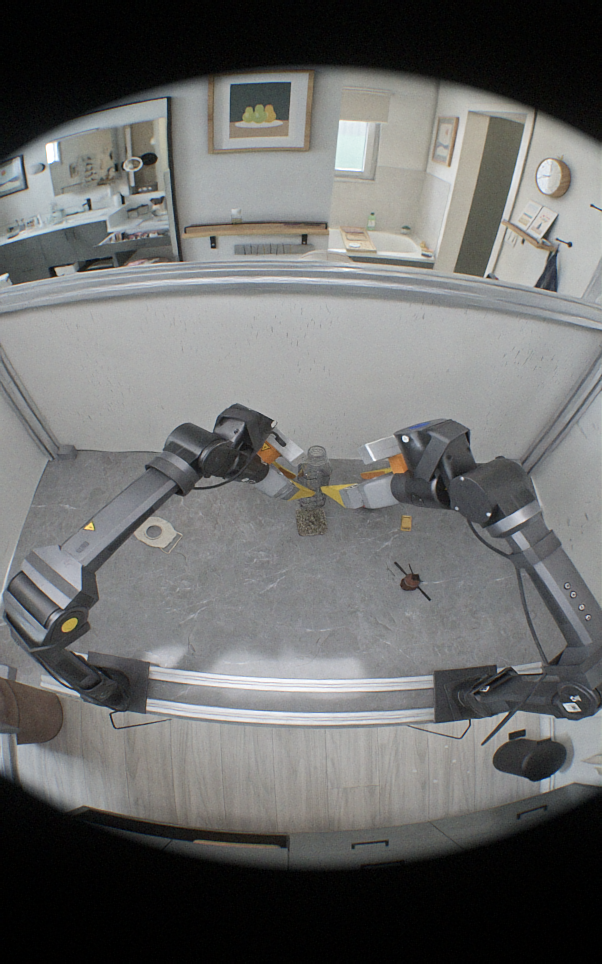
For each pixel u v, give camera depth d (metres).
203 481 0.972
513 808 0.791
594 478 0.747
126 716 1.263
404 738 1.274
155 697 0.647
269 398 0.852
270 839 0.775
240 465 0.546
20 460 0.856
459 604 0.803
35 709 1.031
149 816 0.943
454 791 1.086
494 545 0.893
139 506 0.419
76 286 0.531
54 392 0.815
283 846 0.754
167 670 0.662
